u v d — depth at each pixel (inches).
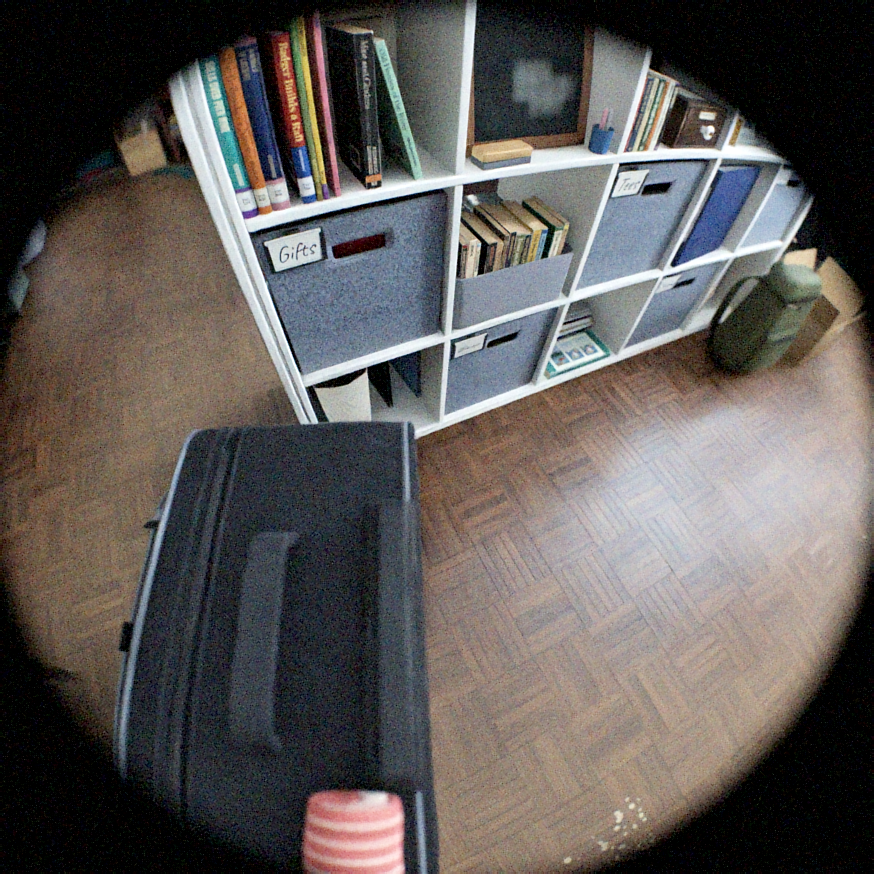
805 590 38.97
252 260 22.46
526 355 45.27
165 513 14.41
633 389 53.18
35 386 51.43
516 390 50.50
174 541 13.88
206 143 16.58
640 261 40.25
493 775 30.88
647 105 24.65
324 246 24.36
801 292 43.07
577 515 43.48
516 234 30.45
